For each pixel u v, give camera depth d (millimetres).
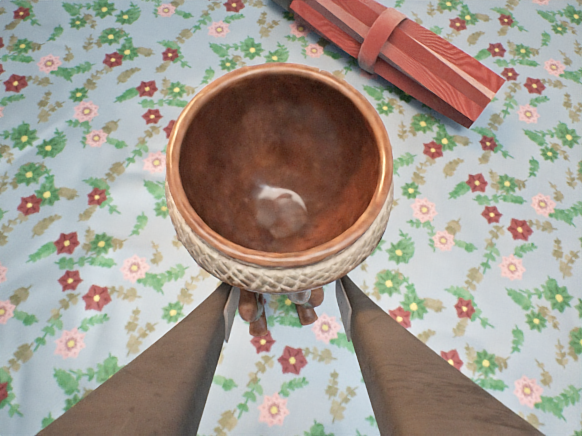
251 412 279
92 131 348
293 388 285
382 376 95
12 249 310
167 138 349
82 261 309
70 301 299
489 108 376
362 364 112
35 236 314
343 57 389
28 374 280
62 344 288
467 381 91
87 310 297
